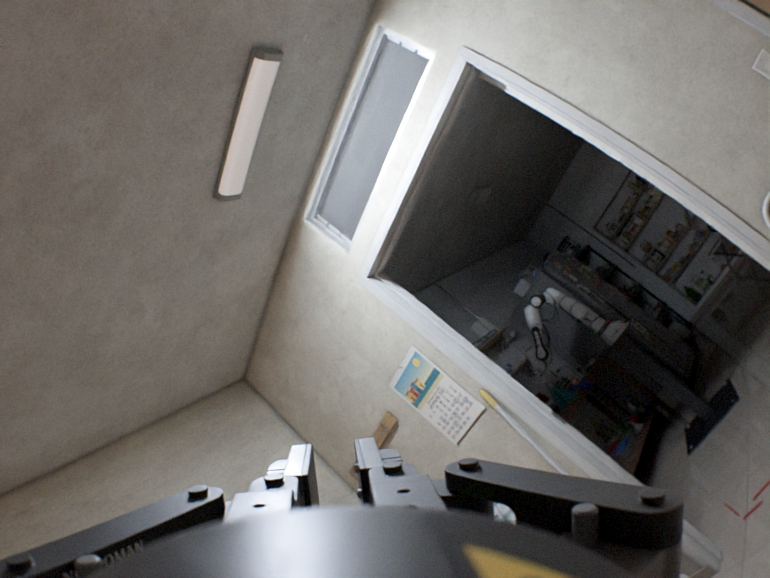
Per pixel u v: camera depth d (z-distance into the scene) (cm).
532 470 11.0
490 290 548.3
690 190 147.3
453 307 491.9
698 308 596.8
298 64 189.8
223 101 173.8
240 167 196.3
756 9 127.1
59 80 120.0
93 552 7.7
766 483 181.4
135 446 253.6
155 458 253.5
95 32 119.4
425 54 193.4
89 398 213.6
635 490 8.8
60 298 168.0
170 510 10.1
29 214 137.9
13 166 124.0
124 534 8.6
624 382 442.7
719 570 167.3
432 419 237.8
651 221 624.9
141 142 157.2
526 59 168.2
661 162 151.1
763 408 240.2
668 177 150.6
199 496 10.9
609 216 657.9
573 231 675.9
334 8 183.1
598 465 195.0
